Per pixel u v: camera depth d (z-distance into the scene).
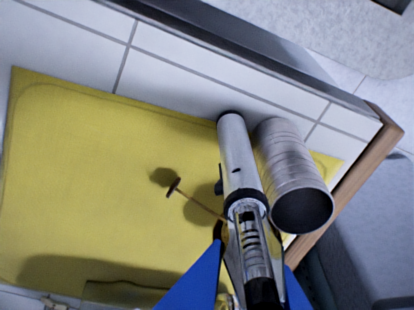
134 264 0.356
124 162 0.292
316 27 0.237
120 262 0.354
